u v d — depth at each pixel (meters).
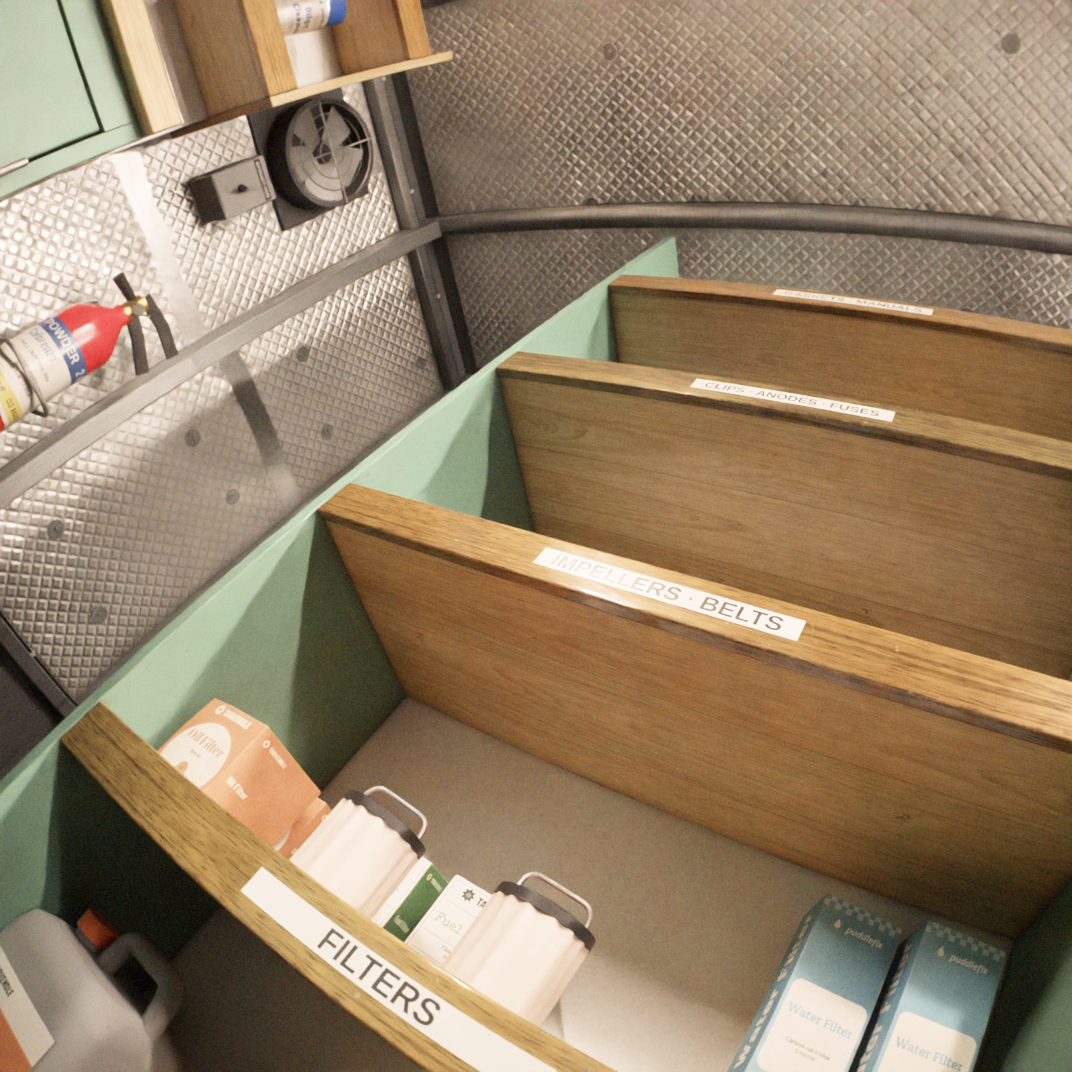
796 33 1.068
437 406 0.912
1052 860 0.488
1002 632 0.783
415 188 1.586
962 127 1.045
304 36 1.031
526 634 0.701
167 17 0.828
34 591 1.071
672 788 0.741
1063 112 0.936
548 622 0.666
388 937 0.395
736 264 1.425
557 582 0.617
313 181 1.267
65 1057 0.396
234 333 1.243
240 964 0.702
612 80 1.267
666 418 0.877
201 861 0.450
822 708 0.533
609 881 0.733
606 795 0.818
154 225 1.094
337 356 1.535
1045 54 0.890
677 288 1.104
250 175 1.138
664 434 0.895
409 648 0.876
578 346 1.140
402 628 0.851
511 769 0.867
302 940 0.398
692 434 0.871
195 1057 0.616
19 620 1.057
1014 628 0.769
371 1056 0.612
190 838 0.466
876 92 1.077
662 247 1.298
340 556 0.823
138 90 0.506
